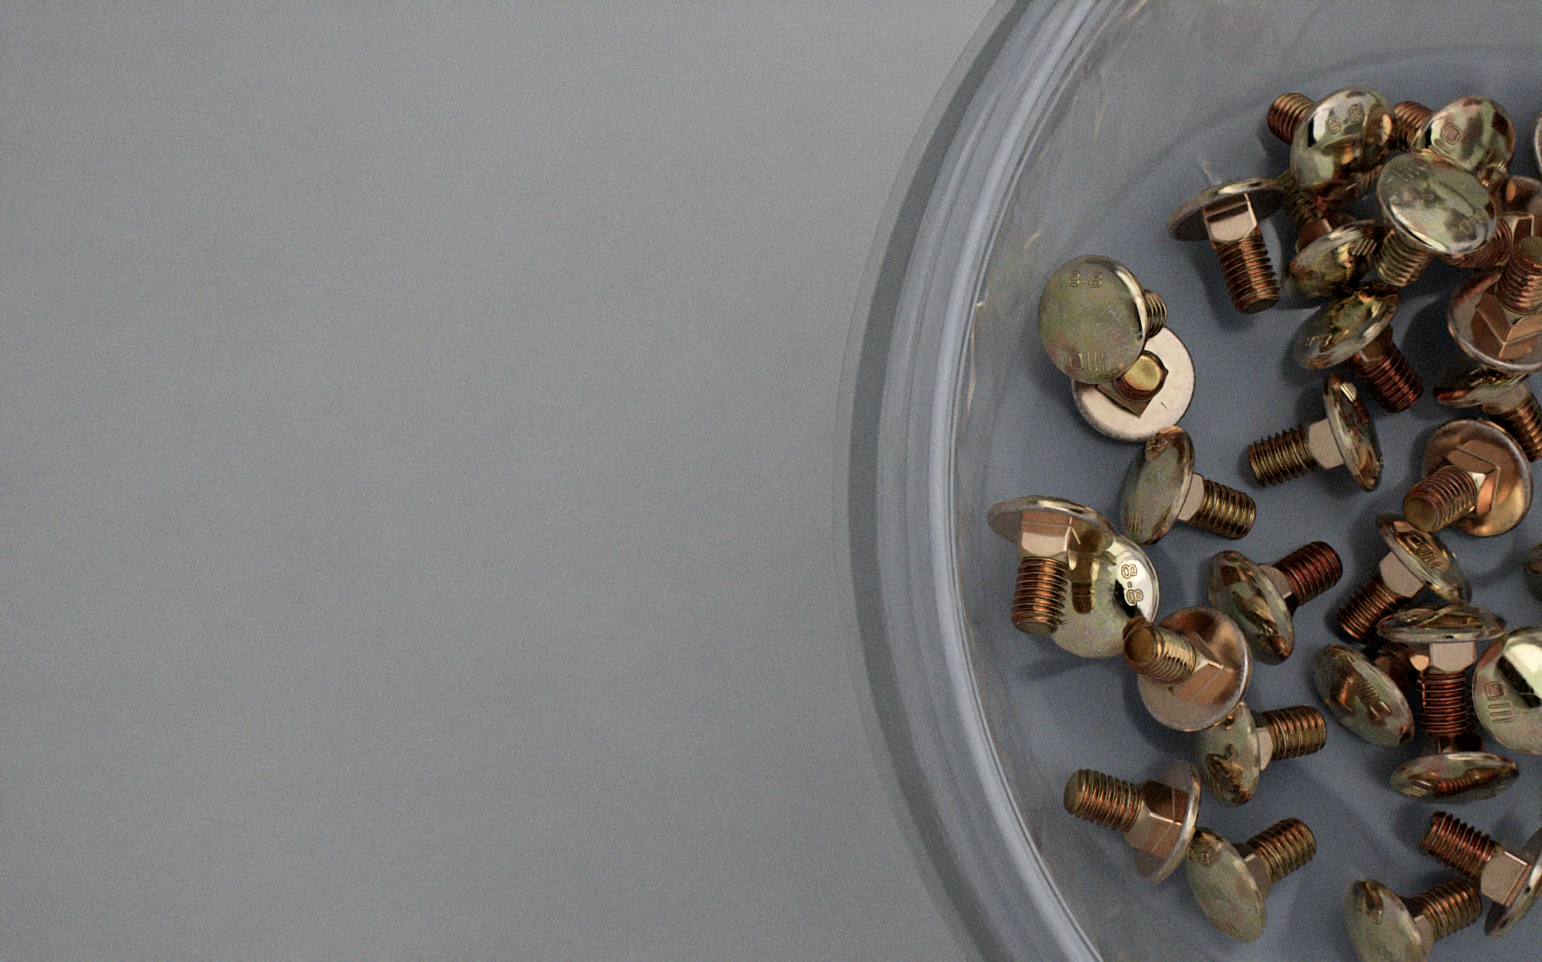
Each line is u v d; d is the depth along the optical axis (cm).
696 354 62.1
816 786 61.7
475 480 62.0
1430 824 60.0
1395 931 59.3
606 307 62.1
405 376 62.0
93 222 62.1
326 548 61.9
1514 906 59.2
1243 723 59.4
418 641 61.8
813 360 62.1
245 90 62.2
